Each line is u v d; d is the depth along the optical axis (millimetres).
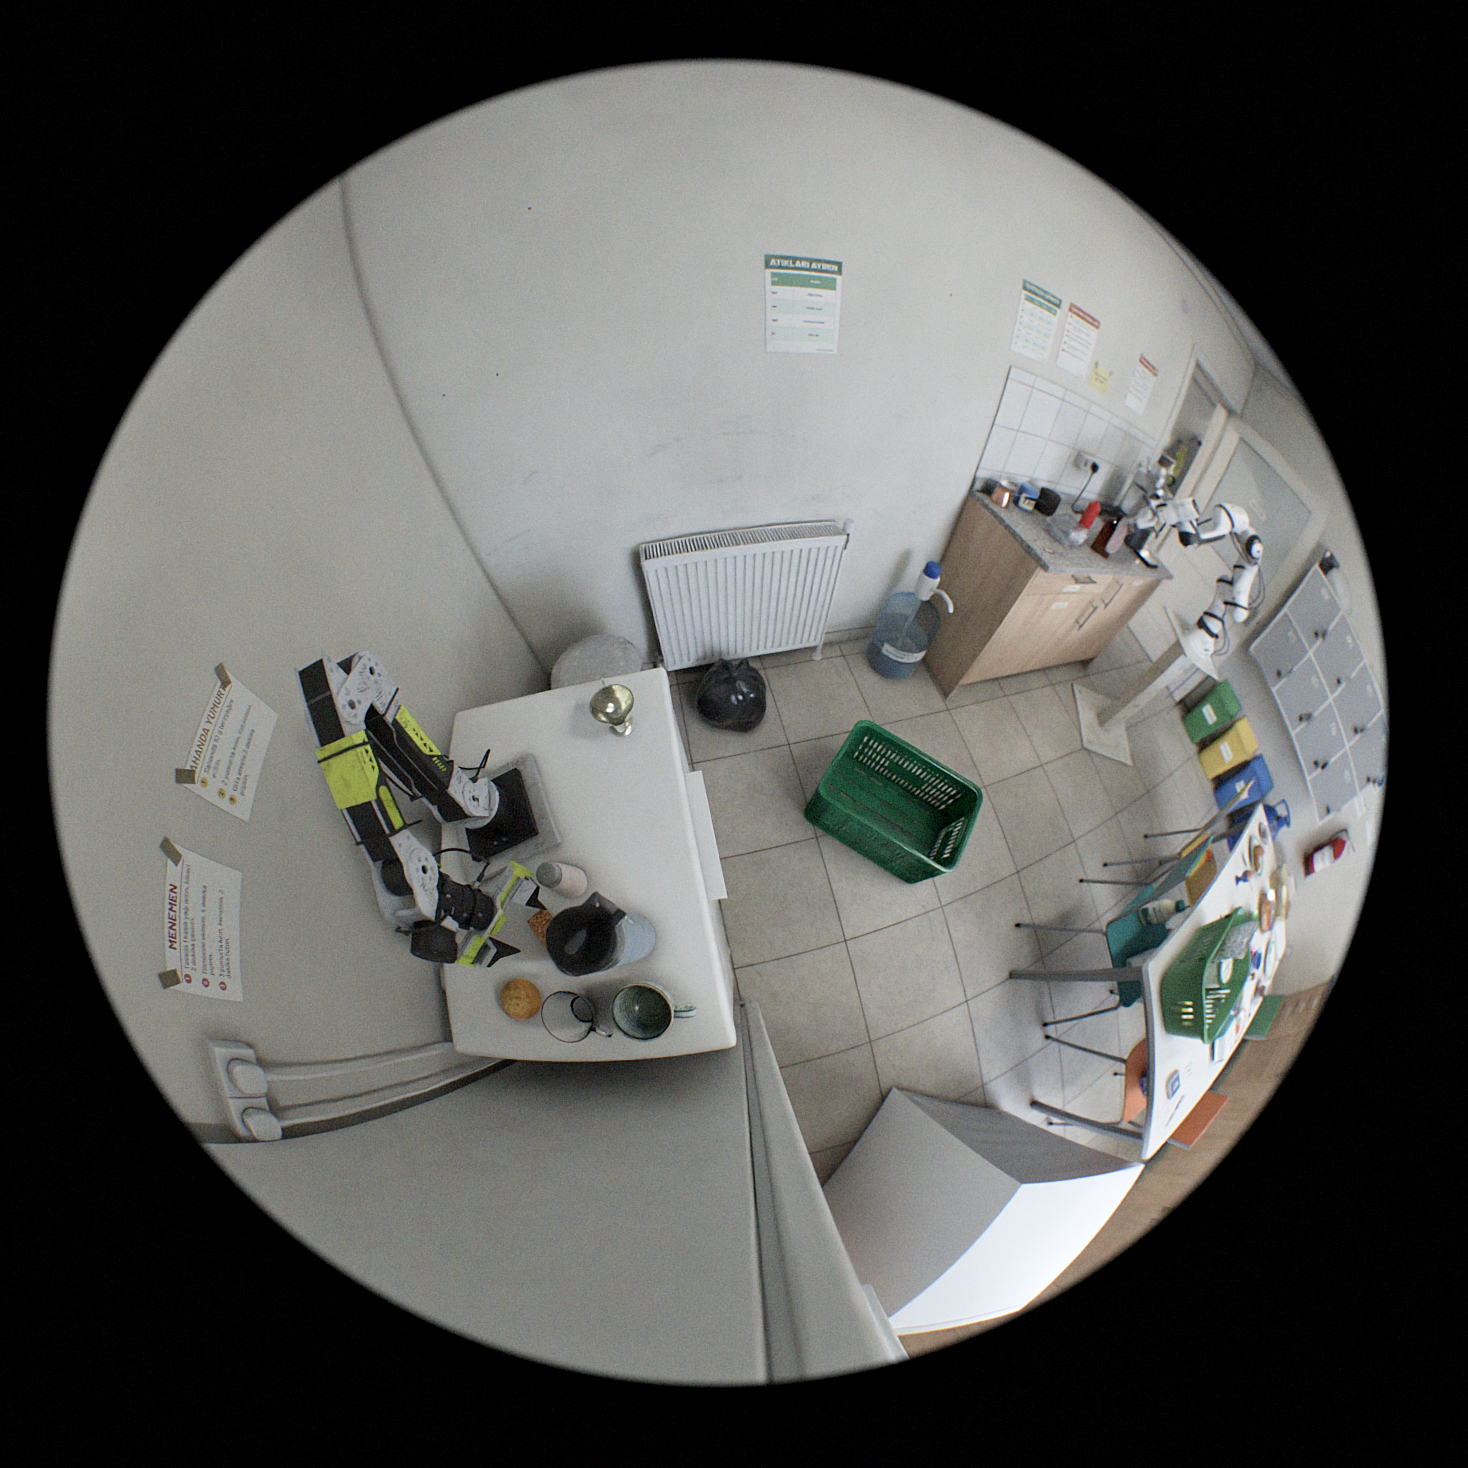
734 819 1523
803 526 1265
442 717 859
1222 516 471
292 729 387
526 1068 576
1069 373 679
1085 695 1723
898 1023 1084
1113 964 710
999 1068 906
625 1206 165
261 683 325
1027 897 1257
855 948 1248
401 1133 204
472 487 912
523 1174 197
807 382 843
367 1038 331
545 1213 137
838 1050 1056
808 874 1401
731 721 1623
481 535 1062
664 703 794
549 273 455
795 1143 261
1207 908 481
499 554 1146
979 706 1732
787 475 1122
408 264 270
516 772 691
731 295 599
